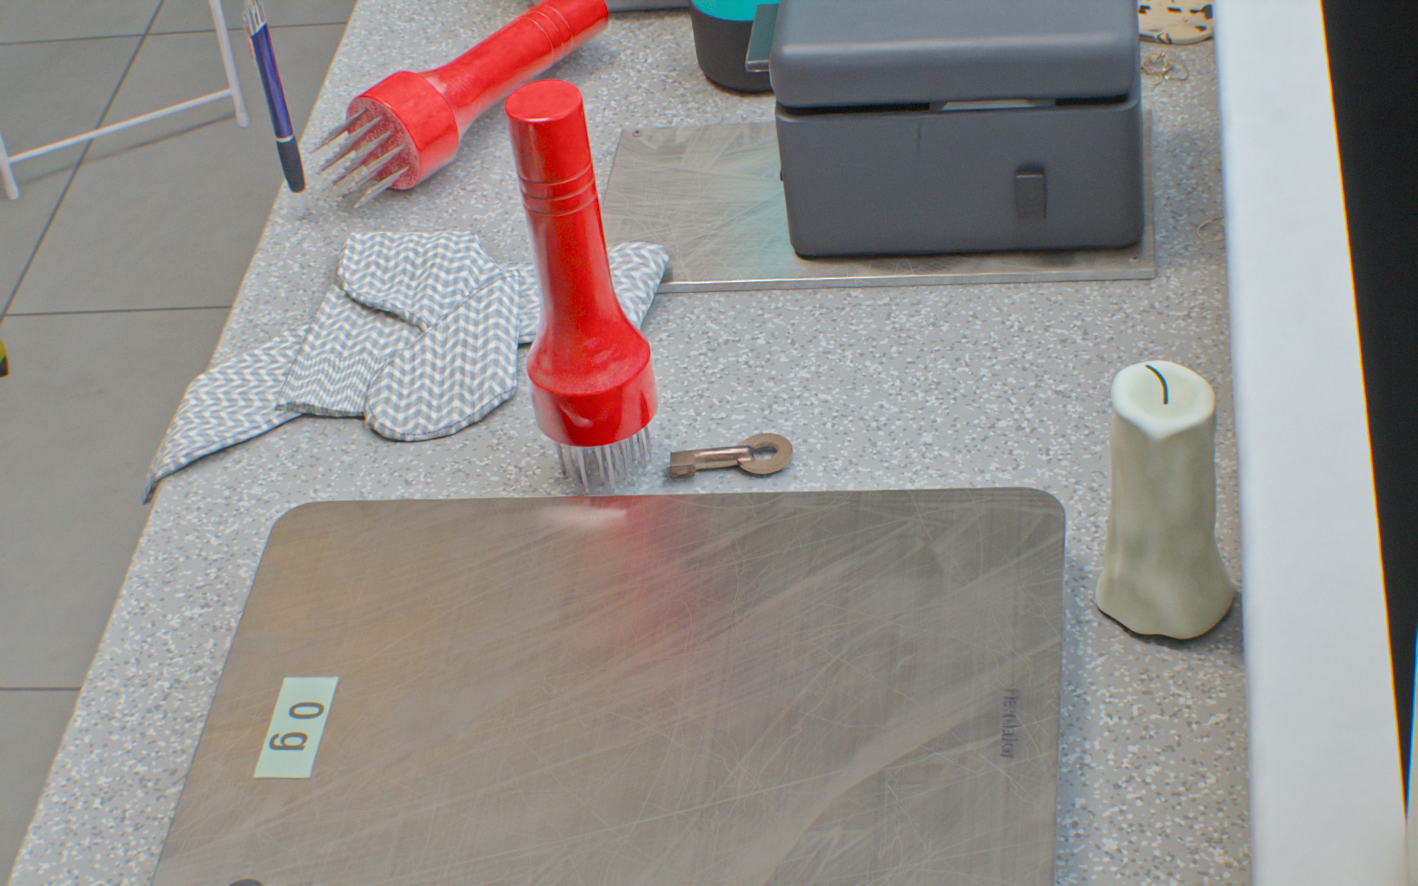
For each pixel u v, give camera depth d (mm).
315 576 1290
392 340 1460
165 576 1350
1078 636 1247
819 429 1380
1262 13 1342
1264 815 948
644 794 1160
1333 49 1311
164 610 1331
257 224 3262
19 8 3745
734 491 1351
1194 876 1131
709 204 1531
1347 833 936
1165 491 1194
